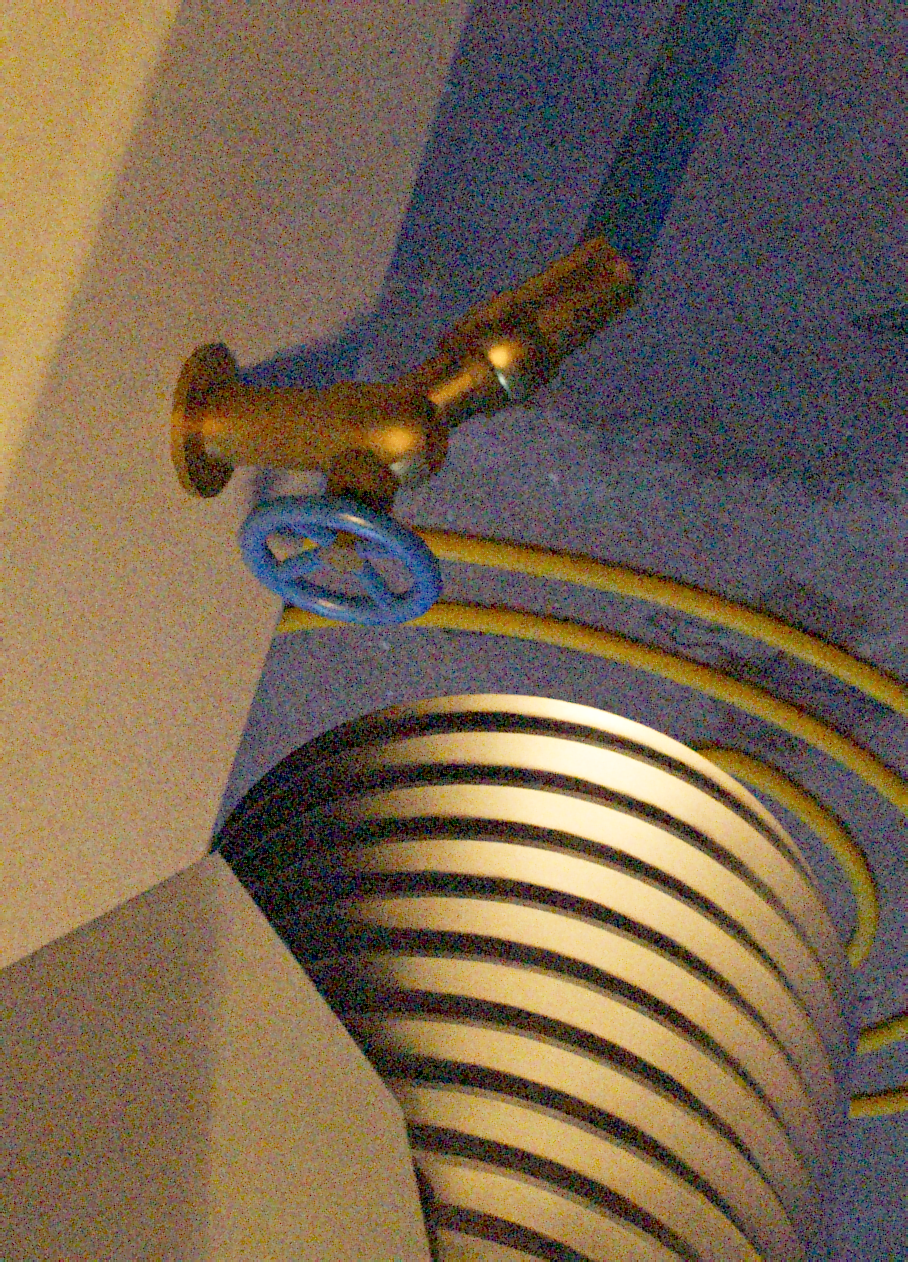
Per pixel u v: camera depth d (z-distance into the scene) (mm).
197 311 1064
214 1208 55
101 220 1001
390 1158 67
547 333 1047
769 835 102
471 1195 87
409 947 95
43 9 1036
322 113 1141
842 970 104
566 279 1050
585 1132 89
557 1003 93
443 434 1051
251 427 1054
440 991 93
